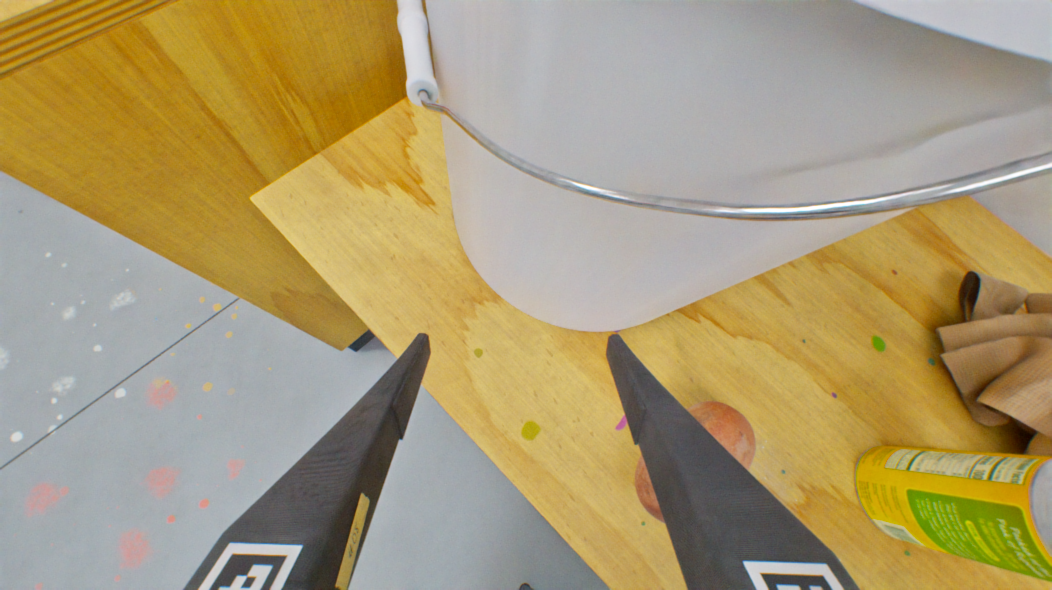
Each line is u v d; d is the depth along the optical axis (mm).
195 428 1009
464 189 221
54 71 254
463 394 294
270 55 345
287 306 667
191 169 368
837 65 72
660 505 102
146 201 359
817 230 129
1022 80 68
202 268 467
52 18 236
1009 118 77
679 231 137
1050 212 392
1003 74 68
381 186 340
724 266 163
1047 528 209
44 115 266
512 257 230
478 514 1021
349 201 333
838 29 66
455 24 126
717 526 78
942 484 252
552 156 131
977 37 54
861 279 367
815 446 312
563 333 318
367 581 950
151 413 1009
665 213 129
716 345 330
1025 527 212
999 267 390
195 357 1062
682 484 90
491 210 202
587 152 120
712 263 159
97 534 919
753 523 79
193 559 925
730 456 96
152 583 903
